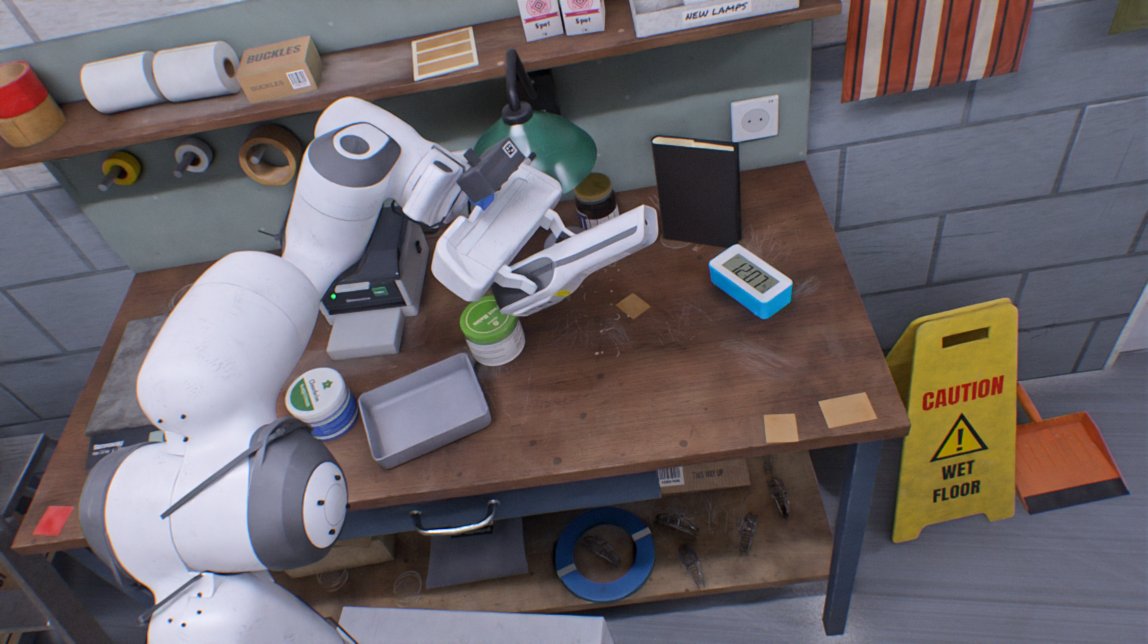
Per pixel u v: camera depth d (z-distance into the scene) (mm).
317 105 1237
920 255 1793
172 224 1588
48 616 1522
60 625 1534
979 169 1619
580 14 1203
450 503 1274
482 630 1229
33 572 1493
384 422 1297
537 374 1315
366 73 1261
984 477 1846
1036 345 2058
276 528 604
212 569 635
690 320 1334
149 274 1672
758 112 1451
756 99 1435
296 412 1251
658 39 1184
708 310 1342
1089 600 1780
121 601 2205
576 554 1848
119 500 630
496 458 1220
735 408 1205
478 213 938
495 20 1303
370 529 1324
